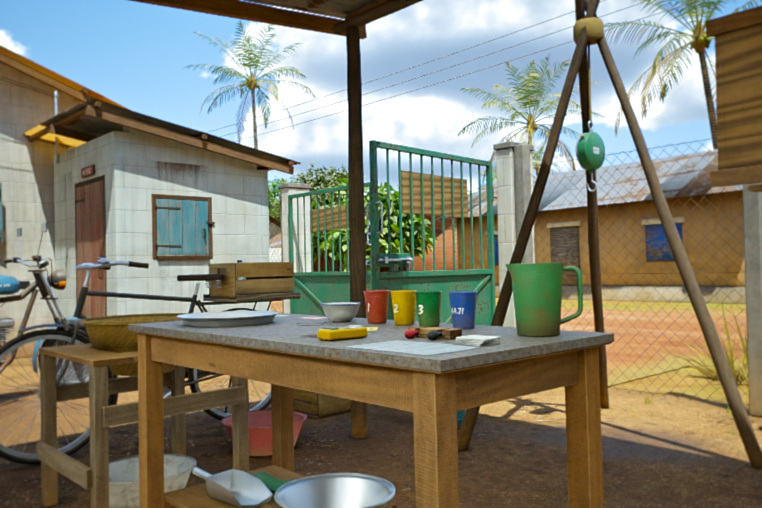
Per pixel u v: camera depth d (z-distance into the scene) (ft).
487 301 18.254
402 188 15.796
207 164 24.910
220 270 14.527
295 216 26.055
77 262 25.280
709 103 93.999
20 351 26.591
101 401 8.135
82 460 11.772
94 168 23.953
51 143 27.553
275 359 5.526
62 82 27.391
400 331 5.903
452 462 4.226
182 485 9.391
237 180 25.722
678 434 12.630
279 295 14.071
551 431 13.045
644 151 11.897
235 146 25.324
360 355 4.565
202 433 13.515
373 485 6.716
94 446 8.079
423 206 16.282
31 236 26.962
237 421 9.359
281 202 26.466
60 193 26.704
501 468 10.741
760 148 8.028
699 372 19.206
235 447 9.402
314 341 5.242
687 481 9.932
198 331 6.358
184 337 6.454
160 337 7.111
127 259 22.851
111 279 22.916
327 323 6.949
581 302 5.254
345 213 23.282
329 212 23.935
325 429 13.554
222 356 6.157
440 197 16.872
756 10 7.976
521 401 15.963
